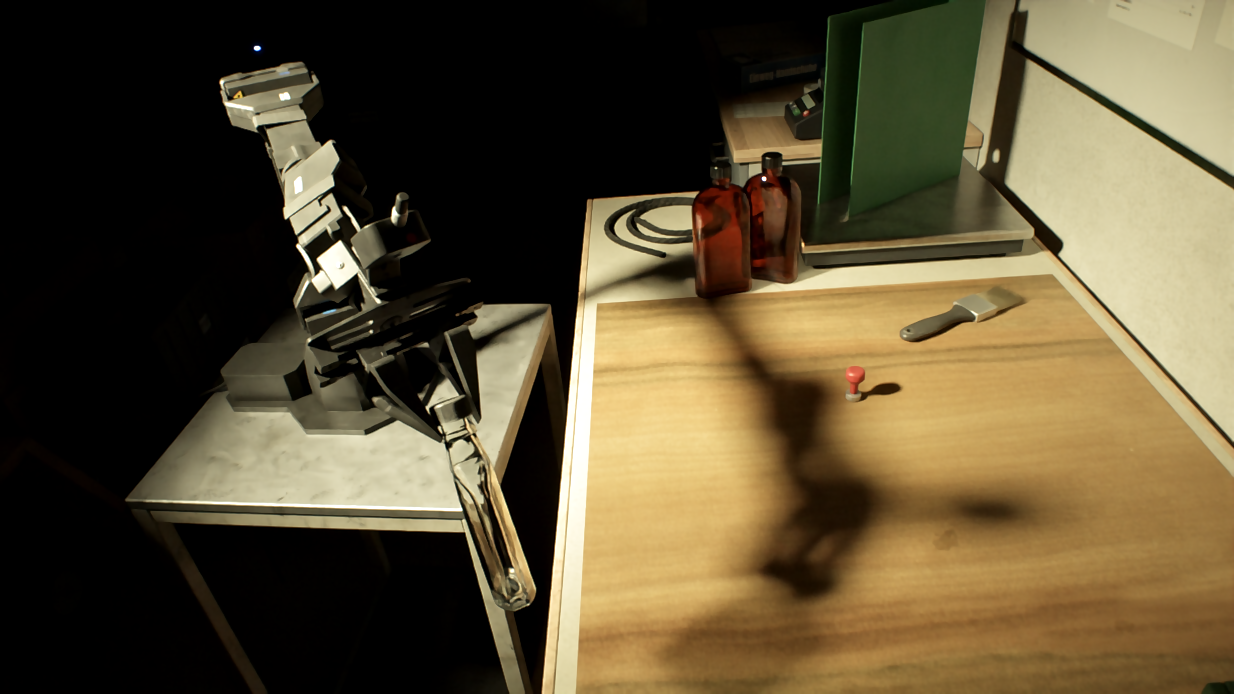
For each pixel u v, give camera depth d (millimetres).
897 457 960
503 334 1246
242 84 866
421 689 1382
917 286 1280
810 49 2008
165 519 1009
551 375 1364
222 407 1144
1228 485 876
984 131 1624
